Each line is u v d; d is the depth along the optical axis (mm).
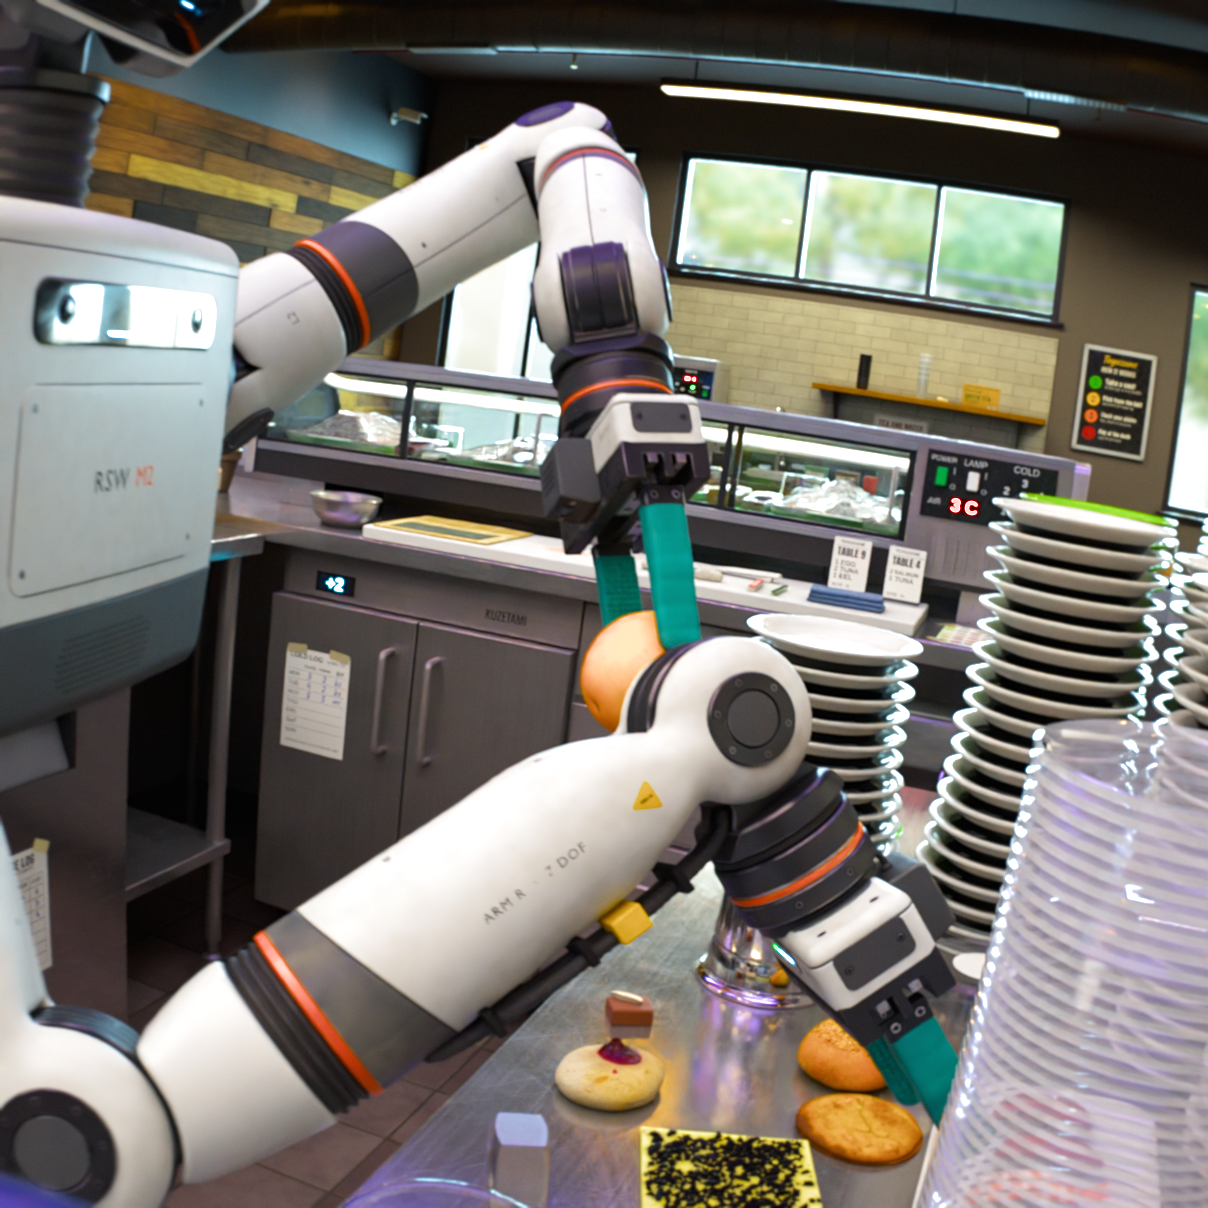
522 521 3132
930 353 7005
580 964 499
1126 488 6756
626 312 734
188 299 718
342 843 2704
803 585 2524
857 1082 825
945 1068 519
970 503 2438
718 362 7049
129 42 654
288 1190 1962
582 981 962
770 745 517
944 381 7000
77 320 605
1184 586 976
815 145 7063
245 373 867
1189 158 6407
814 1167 738
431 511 3116
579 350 724
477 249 965
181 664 3437
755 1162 722
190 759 3430
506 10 5111
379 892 478
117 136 5151
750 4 4812
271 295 876
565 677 2501
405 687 2612
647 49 5049
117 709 1977
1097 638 953
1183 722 860
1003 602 1056
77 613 656
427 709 2561
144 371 682
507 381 2706
